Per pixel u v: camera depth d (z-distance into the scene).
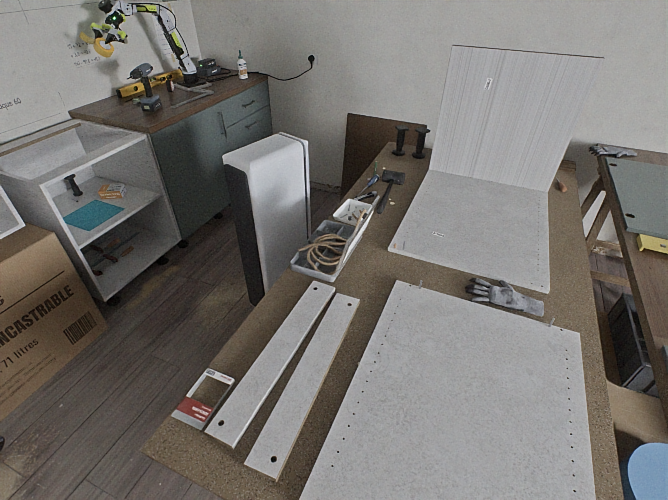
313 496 0.763
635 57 1.946
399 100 2.561
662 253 1.381
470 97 1.630
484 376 0.980
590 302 1.213
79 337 1.918
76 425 1.652
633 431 1.641
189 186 2.370
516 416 0.896
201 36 2.888
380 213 1.601
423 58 2.351
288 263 1.914
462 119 1.696
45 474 1.498
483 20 2.115
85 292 1.883
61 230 1.736
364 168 2.906
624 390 1.794
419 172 1.916
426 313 1.149
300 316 1.136
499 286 1.269
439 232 1.479
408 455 0.825
